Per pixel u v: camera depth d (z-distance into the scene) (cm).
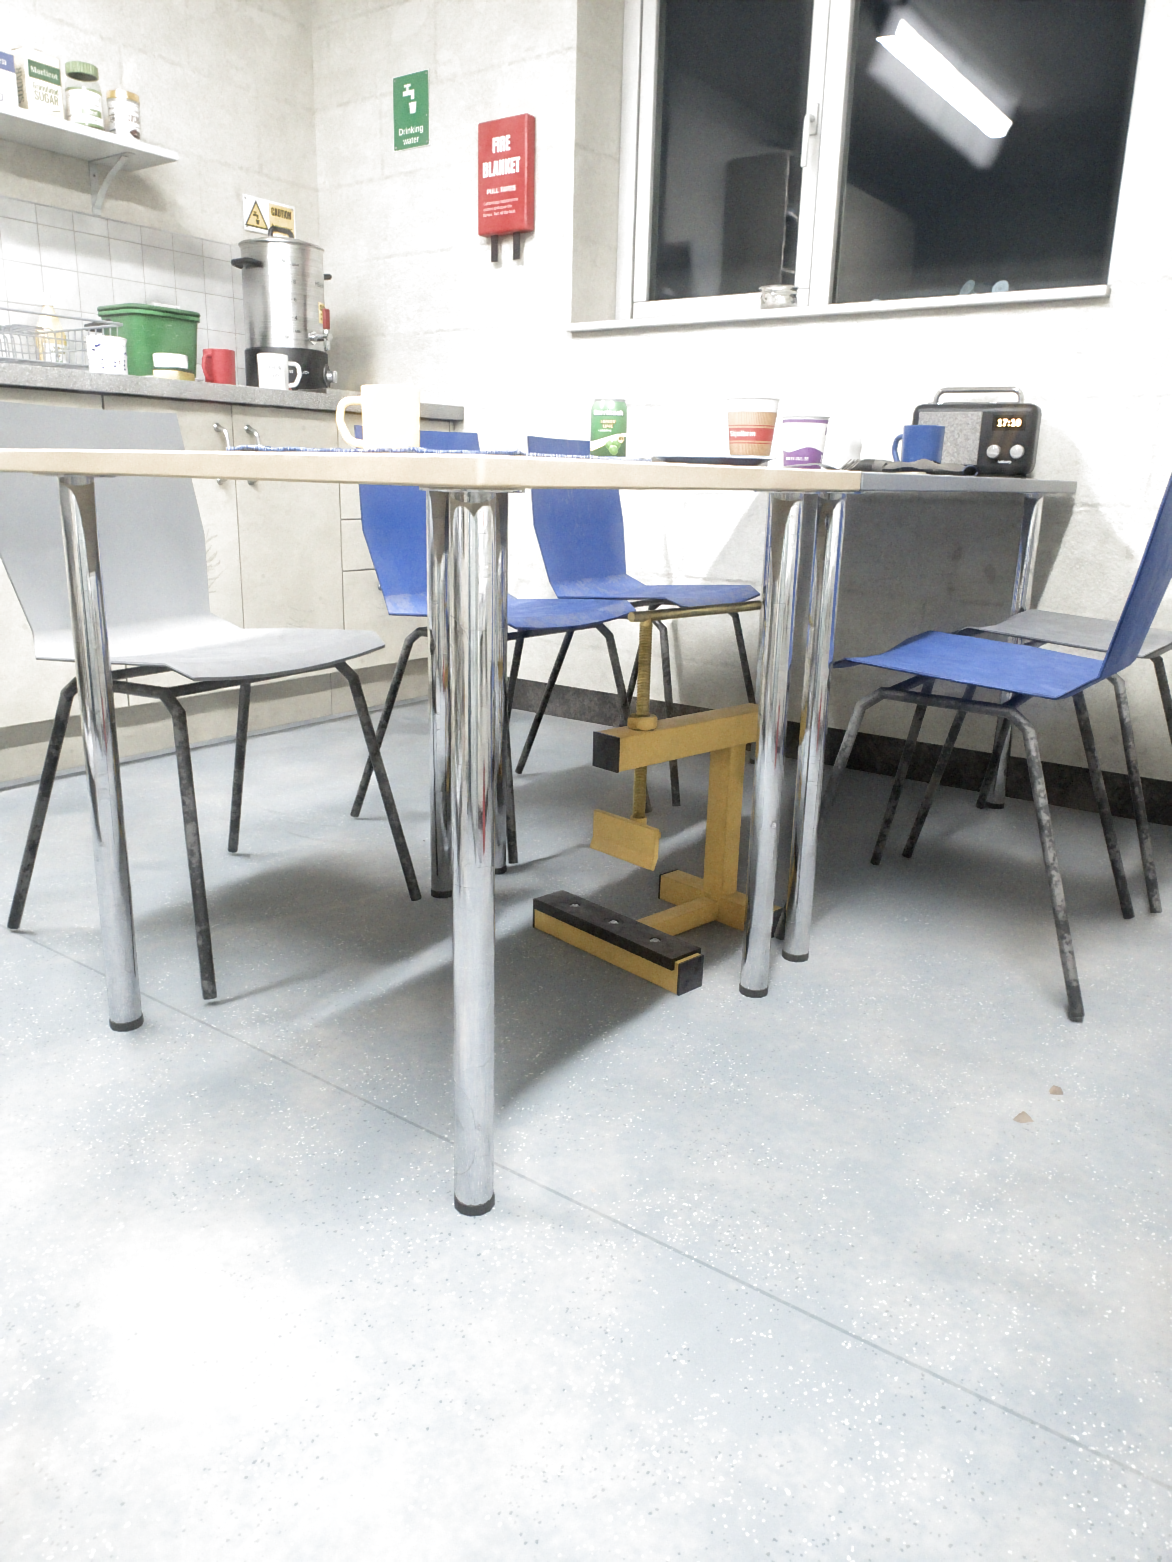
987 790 248.8
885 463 199.6
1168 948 178.9
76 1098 129.2
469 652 95.6
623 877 204.7
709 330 284.7
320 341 316.7
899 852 222.3
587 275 310.8
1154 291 225.9
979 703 156.7
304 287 313.5
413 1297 99.4
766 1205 113.1
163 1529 77.1
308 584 304.7
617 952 166.6
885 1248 107.2
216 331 332.3
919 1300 100.5
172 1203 111.2
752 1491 81.1
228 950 169.7
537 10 295.3
